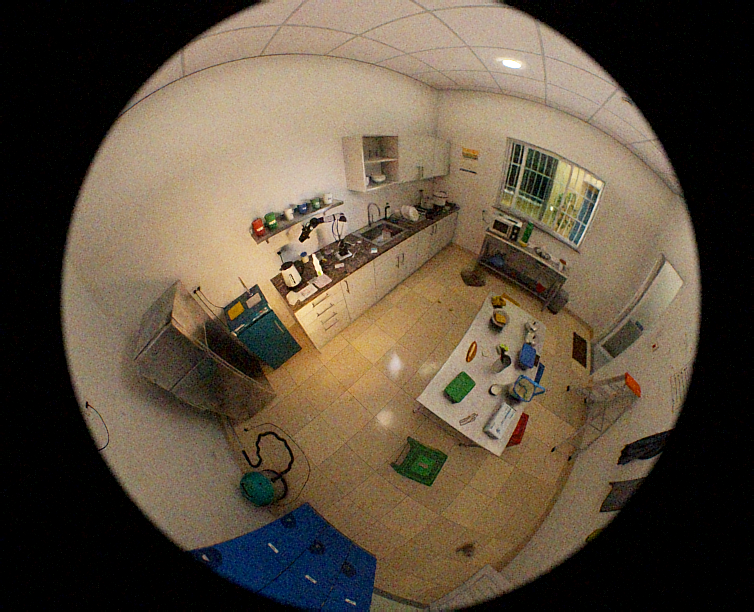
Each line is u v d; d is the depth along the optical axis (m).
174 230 0.691
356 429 1.454
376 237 2.364
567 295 1.937
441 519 0.741
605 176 0.665
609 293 1.317
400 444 1.342
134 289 0.497
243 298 1.398
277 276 1.668
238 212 1.079
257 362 1.824
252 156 0.893
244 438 1.246
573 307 2.016
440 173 2.336
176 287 0.771
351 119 1.236
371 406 1.613
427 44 0.391
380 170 1.879
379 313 2.395
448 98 1.532
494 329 1.324
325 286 1.531
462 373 1.051
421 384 1.745
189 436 0.667
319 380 1.800
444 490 0.970
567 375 1.482
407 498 0.954
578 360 1.560
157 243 0.598
